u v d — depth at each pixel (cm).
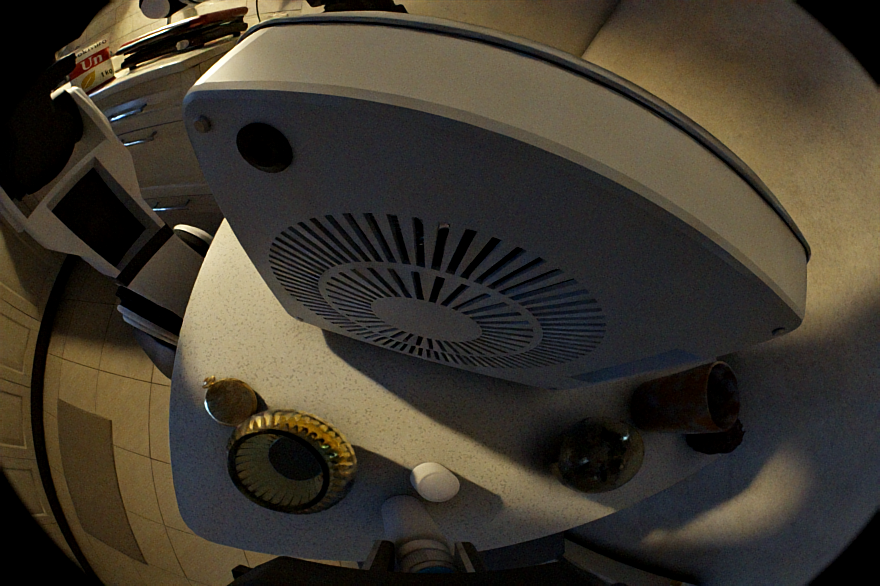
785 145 19.0
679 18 21.8
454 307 11.8
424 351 19.2
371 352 22.7
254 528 12.6
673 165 5.1
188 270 30.2
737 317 7.2
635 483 21.7
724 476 25.9
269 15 35.0
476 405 22.6
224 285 21.6
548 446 22.2
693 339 9.3
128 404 57.2
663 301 7.7
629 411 25.7
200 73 26.4
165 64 18.1
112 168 14.4
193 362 17.8
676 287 6.9
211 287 21.1
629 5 31.3
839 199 13.1
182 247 28.6
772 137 20.7
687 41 25.1
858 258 11.9
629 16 34.3
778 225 6.0
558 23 48.1
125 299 24.4
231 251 23.2
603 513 19.5
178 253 28.2
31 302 33.6
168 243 26.2
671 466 23.4
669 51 31.2
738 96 22.9
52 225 9.1
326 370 21.0
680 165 5.1
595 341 11.8
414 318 13.7
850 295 13.6
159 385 66.0
